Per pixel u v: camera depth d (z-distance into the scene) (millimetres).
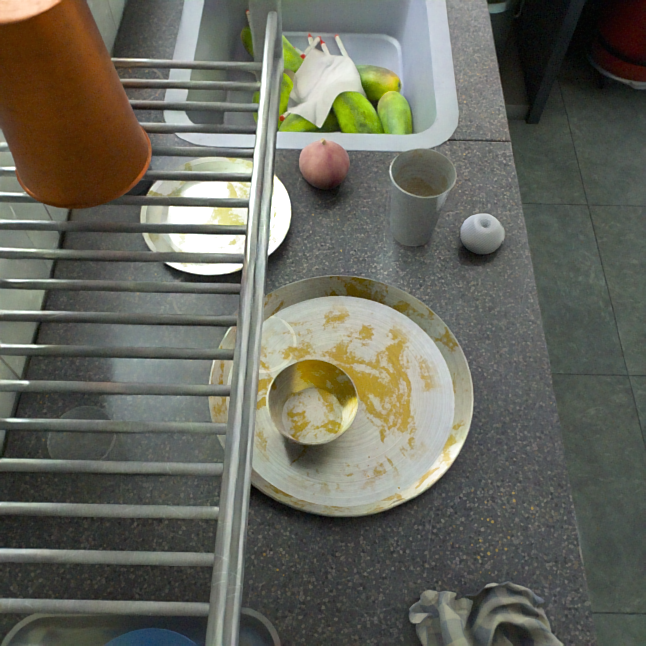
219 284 333
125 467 284
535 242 1860
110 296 776
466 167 889
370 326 759
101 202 355
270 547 635
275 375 726
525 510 658
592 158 2027
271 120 391
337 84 1102
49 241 785
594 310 1749
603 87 2164
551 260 1829
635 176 1993
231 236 821
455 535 644
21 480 664
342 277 768
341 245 819
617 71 2089
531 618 590
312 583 620
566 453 1548
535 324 767
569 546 641
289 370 686
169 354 312
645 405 1613
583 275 1806
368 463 677
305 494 660
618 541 1448
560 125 2097
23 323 721
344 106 1103
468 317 770
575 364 1667
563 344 1695
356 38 1328
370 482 667
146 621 588
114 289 332
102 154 337
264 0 385
